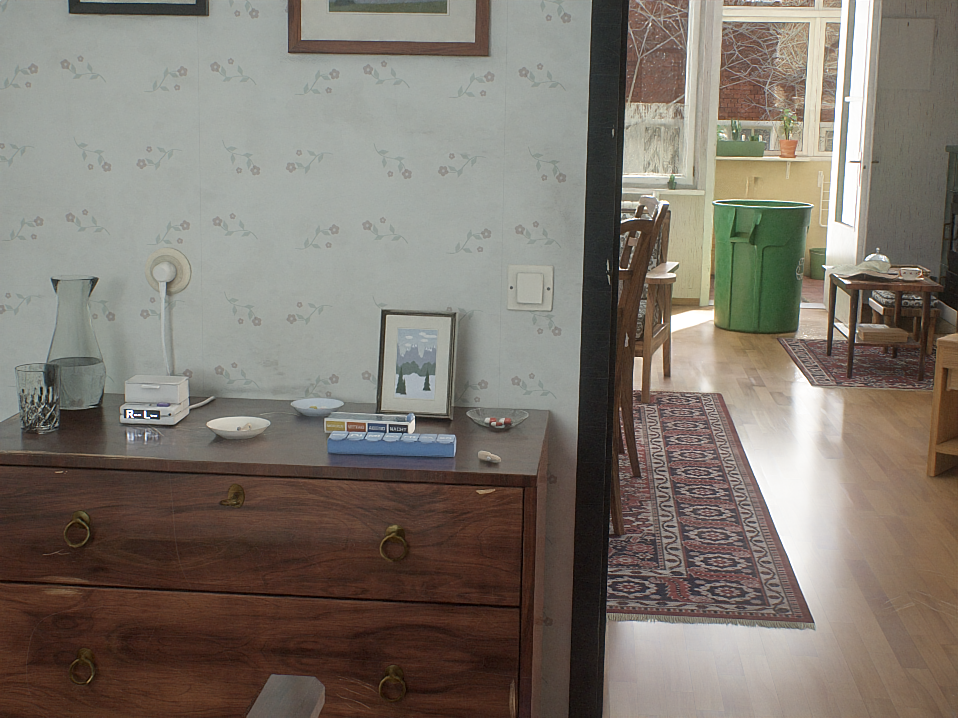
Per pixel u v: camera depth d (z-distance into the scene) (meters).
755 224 8.441
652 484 5.091
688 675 3.400
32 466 2.068
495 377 2.446
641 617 3.773
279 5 2.368
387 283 2.434
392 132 2.388
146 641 2.095
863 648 3.593
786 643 3.616
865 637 3.668
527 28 2.337
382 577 2.044
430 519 2.022
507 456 2.100
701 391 6.805
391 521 2.028
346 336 2.457
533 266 2.399
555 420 2.450
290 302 2.456
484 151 2.379
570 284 2.406
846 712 3.209
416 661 2.062
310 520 2.039
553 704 2.542
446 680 2.063
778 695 3.295
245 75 2.393
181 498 2.051
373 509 2.027
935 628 3.741
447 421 2.323
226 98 2.403
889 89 9.369
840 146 9.306
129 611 2.089
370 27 2.347
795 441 5.818
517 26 2.338
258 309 2.463
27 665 2.120
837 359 7.717
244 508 2.045
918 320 8.215
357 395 2.474
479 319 2.431
